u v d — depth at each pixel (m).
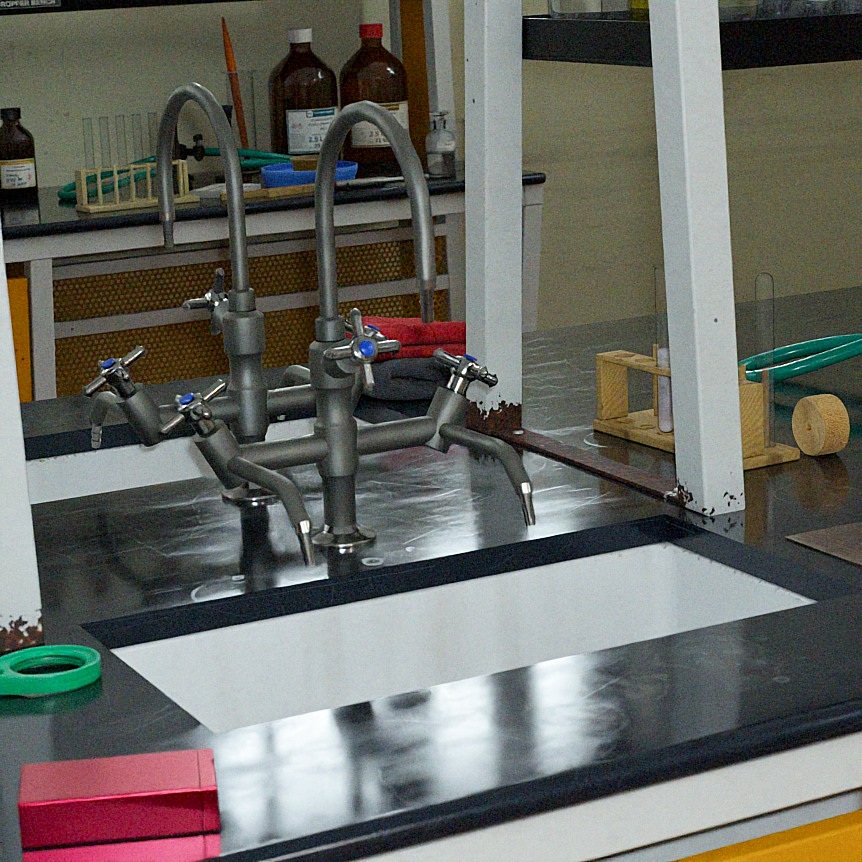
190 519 1.745
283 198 3.865
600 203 4.897
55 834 1.118
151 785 1.129
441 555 1.614
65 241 3.698
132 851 1.110
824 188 5.181
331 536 1.648
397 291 4.378
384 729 1.266
